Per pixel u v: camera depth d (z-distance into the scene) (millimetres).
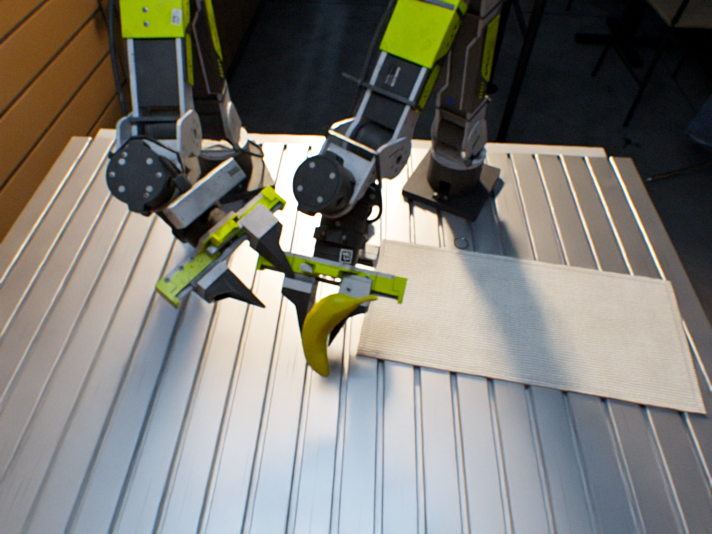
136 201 494
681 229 1838
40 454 588
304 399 650
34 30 997
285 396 639
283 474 578
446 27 515
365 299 529
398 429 613
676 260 792
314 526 543
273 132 2193
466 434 610
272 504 557
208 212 559
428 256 787
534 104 2354
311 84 2446
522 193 889
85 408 626
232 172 518
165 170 496
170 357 687
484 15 585
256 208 589
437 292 742
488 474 579
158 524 553
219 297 567
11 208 971
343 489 568
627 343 689
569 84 2472
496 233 827
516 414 626
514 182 925
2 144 935
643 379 654
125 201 494
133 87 555
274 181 880
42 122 1043
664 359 673
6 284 749
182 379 653
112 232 820
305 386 661
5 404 640
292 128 2213
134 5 537
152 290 745
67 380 650
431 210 859
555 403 636
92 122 1226
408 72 545
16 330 698
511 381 653
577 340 691
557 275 765
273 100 2354
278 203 616
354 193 539
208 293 536
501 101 2367
